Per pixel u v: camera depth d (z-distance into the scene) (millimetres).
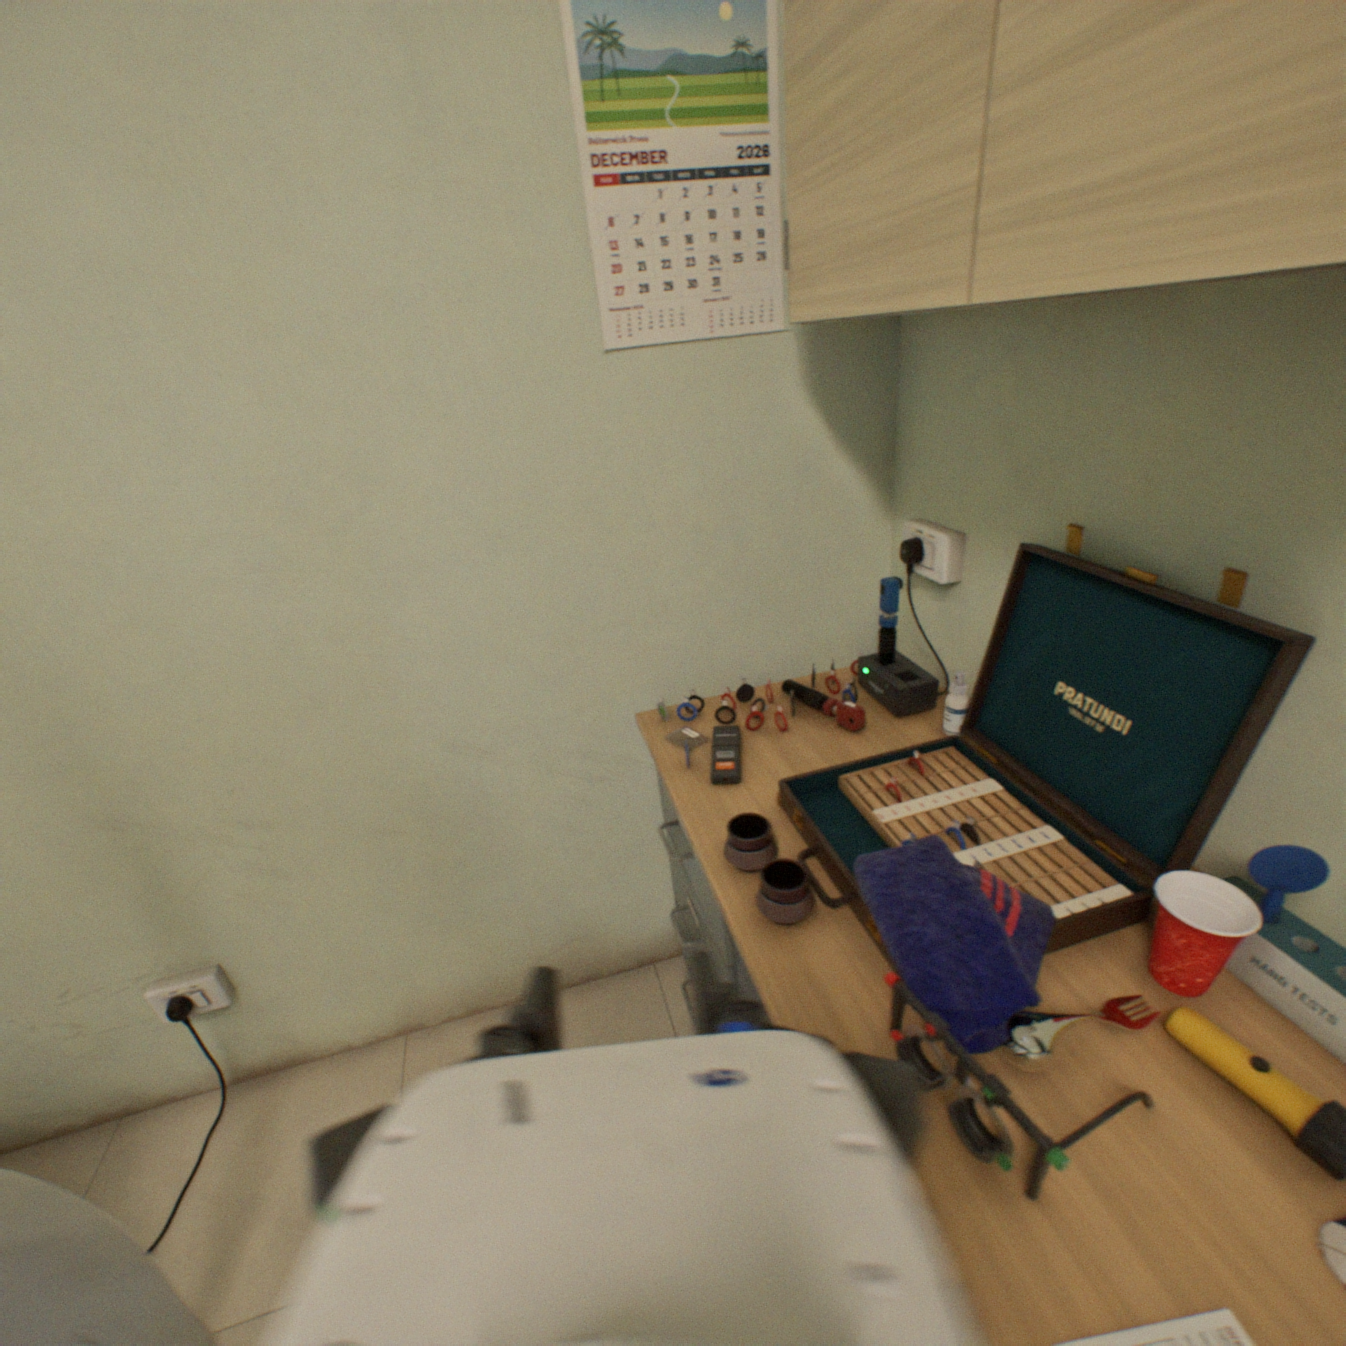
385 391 979
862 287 759
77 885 1178
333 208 872
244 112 811
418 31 821
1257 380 631
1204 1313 457
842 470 1223
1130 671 768
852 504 1258
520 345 1000
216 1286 1145
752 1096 125
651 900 1559
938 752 1011
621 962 1622
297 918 1328
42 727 1051
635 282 998
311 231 876
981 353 968
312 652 1113
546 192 925
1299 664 614
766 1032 156
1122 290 481
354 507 1035
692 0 873
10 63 746
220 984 1308
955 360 1025
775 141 966
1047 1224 507
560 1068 142
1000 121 529
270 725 1147
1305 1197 508
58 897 1179
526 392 1030
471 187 901
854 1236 90
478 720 1247
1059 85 474
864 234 733
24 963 1216
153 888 1219
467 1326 79
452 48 836
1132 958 701
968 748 991
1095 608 811
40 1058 1311
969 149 565
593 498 1128
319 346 933
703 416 1116
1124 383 762
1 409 872
